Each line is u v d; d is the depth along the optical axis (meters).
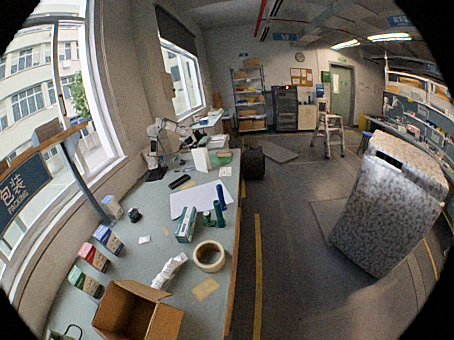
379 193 0.518
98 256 0.372
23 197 0.121
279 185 1.889
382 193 0.496
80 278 0.245
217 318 0.257
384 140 0.544
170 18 1.267
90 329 0.151
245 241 1.279
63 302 0.189
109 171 0.729
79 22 0.288
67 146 0.374
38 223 0.288
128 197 0.808
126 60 0.785
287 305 0.694
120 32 0.624
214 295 0.318
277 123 3.591
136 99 0.976
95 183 0.622
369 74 2.351
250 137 3.725
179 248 0.474
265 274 0.961
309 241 1.103
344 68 2.723
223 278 0.361
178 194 0.759
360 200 0.672
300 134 3.440
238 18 2.303
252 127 4.114
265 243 1.215
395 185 0.400
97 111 0.684
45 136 0.213
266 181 2.019
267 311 0.696
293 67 3.098
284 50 2.893
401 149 0.412
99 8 0.322
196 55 2.407
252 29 2.713
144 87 1.042
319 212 1.344
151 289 0.267
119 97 0.796
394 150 0.426
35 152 0.164
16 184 0.102
